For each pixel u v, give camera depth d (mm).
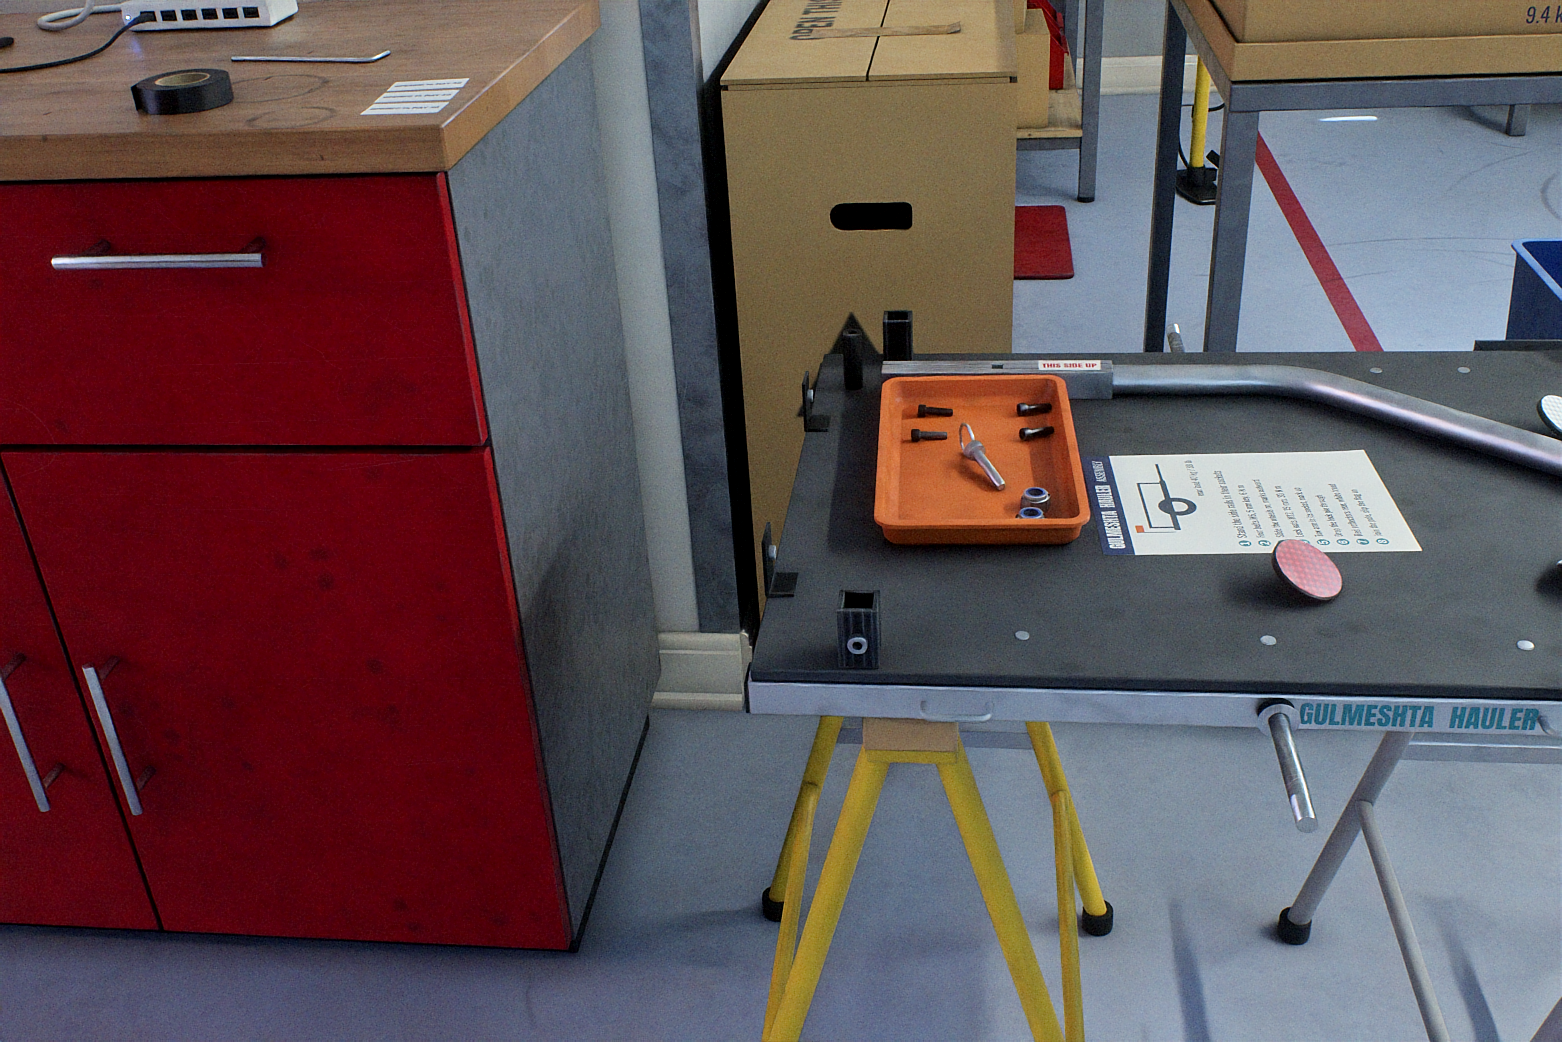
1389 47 1440
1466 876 1635
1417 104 1461
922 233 1655
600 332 1607
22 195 1175
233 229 1168
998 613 980
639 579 1803
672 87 1603
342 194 1143
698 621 1938
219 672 1388
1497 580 981
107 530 1324
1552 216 3430
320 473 1269
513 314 1308
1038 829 1739
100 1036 1547
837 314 1714
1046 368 1249
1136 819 1744
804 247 1680
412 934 1527
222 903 1538
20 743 1403
